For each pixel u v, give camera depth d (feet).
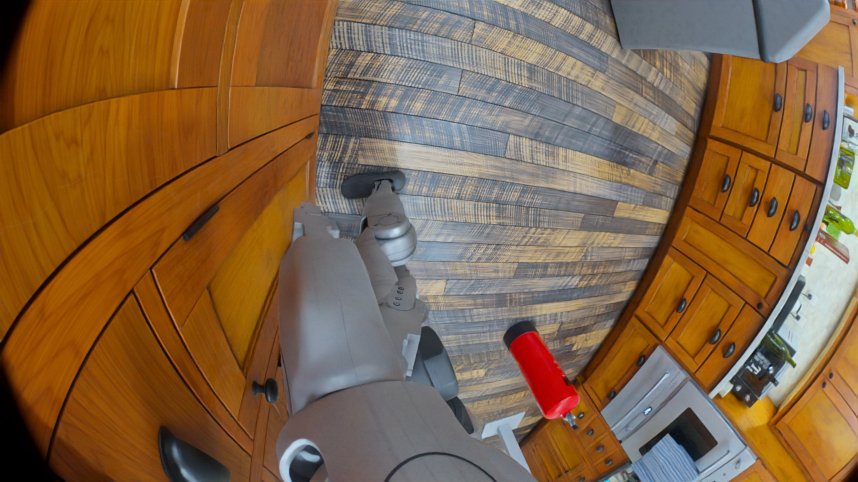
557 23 2.444
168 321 0.357
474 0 2.172
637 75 2.955
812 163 1.406
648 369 4.124
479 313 3.955
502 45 2.445
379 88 2.353
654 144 3.547
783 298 1.811
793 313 2.183
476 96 2.623
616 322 5.532
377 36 2.131
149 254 0.314
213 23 0.385
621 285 4.851
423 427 0.165
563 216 3.591
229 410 0.544
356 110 2.384
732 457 1.596
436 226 3.138
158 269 0.342
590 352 5.804
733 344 2.550
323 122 2.340
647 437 3.524
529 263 3.783
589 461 4.775
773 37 0.768
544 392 3.190
